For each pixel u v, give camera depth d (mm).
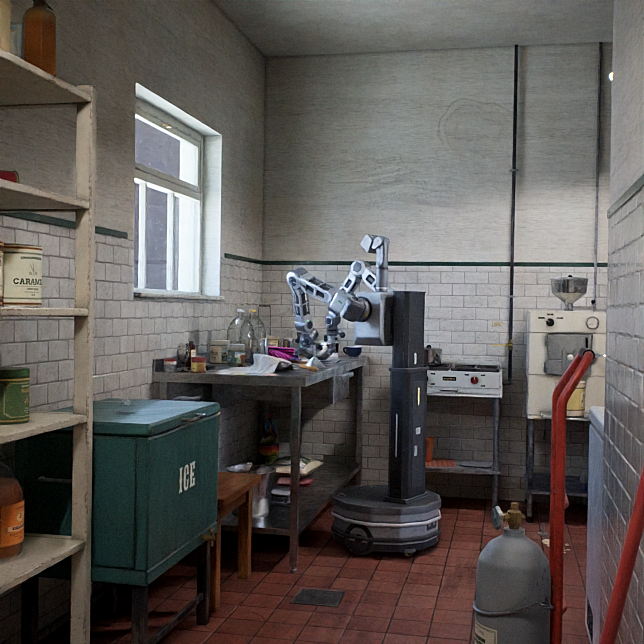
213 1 4889
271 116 5958
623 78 2423
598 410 3189
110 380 3717
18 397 2428
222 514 3600
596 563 2965
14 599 3017
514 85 5586
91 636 3230
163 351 4285
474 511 5344
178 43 4406
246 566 3928
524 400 5636
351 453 5870
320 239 5899
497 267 5661
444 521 5076
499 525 2418
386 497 4402
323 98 5883
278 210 5956
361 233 5842
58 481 2755
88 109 2650
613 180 2610
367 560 4262
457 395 5269
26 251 2464
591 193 5540
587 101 5538
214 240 5108
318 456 5916
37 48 2510
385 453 5823
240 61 5417
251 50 5641
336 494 4538
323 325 5899
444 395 5285
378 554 4371
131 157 3885
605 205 5523
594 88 5529
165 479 2869
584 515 5287
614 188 2581
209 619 3423
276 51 5824
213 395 4824
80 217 2659
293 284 4501
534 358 5039
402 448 4354
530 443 5073
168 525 2902
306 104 5907
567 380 2525
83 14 3425
